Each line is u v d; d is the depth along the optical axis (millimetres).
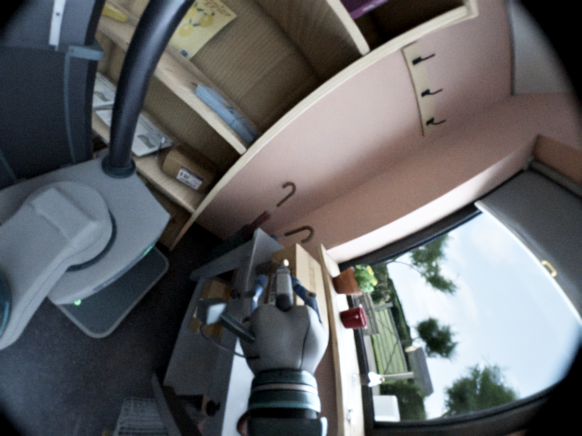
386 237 510
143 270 449
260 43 292
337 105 438
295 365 78
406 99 348
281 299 131
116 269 165
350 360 304
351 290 423
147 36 66
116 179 216
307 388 61
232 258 505
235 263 519
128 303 344
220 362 235
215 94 281
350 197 696
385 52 125
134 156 345
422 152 467
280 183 741
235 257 492
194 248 931
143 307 502
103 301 275
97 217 130
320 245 597
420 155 471
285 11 162
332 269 565
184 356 413
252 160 655
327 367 295
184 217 910
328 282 460
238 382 164
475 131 249
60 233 78
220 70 360
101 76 229
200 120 504
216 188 399
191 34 226
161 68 172
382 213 501
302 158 628
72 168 133
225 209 913
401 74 286
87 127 124
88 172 163
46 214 65
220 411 118
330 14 106
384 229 475
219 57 324
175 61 239
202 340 515
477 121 241
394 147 511
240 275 423
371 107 414
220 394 171
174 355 387
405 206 433
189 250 892
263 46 300
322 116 480
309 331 102
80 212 106
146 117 430
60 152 98
